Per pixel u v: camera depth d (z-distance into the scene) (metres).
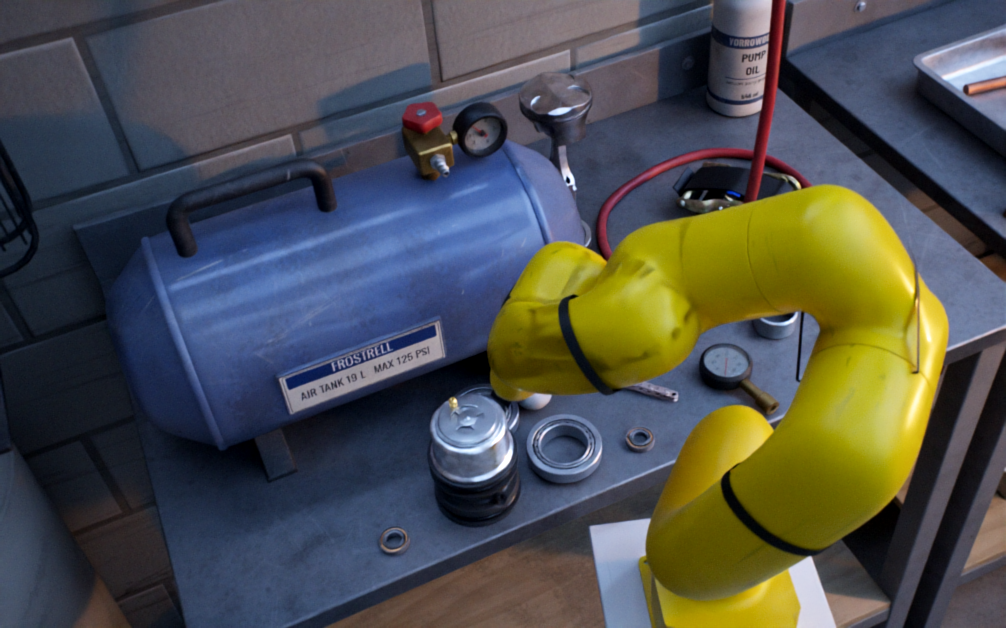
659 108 1.581
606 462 1.146
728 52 1.481
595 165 1.499
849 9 1.636
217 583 1.077
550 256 0.832
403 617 1.770
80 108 1.265
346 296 1.047
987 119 1.432
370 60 1.379
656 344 0.732
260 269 1.036
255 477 1.164
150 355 1.023
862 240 0.678
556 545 1.843
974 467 1.563
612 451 1.155
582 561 1.818
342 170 1.439
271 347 1.032
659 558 0.816
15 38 1.188
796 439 0.672
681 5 1.532
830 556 1.796
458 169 1.108
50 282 1.398
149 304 1.022
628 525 1.149
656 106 1.585
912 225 1.370
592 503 1.126
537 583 1.795
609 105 1.560
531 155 1.150
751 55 1.477
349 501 1.134
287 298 1.033
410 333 1.075
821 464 0.661
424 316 1.078
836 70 1.615
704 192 1.443
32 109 1.243
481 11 1.400
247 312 1.024
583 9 1.465
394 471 1.157
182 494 1.156
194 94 1.311
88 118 1.277
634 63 1.529
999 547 1.791
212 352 1.016
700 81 1.604
